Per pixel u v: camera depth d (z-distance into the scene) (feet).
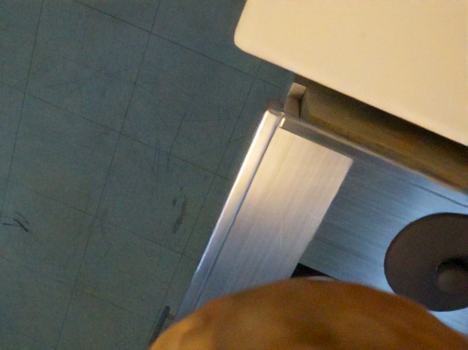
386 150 1.258
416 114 0.800
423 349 0.166
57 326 5.143
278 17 0.773
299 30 0.776
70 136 4.231
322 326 0.174
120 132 4.138
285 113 1.138
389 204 1.177
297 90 1.727
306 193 1.201
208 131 4.005
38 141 4.302
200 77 3.838
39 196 4.530
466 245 1.162
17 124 4.269
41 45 3.948
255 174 1.203
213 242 1.285
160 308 4.820
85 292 4.896
